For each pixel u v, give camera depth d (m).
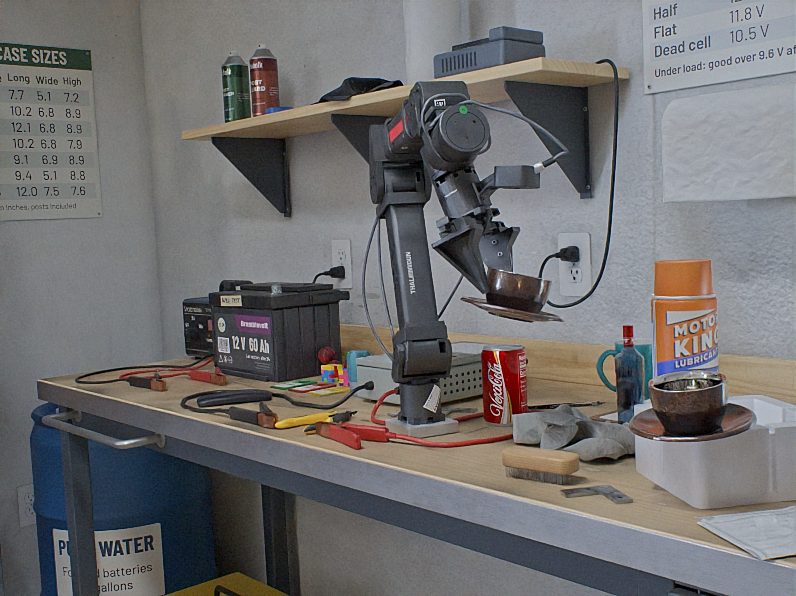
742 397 1.163
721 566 0.880
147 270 2.979
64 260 2.803
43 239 2.760
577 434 1.242
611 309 1.715
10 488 2.715
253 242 2.576
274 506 2.482
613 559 0.972
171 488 2.460
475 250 1.130
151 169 2.975
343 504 1.382
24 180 2.715
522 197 1.849
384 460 1.260
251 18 2.491
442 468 1.205
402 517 1.284
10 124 2.686
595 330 1.745
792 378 1.450
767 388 1.482
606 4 1.667
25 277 2.728
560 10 1.742
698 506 0.996
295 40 2.355
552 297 1.814
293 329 1.948
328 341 2.007
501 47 1.592
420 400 1.386
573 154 1.694
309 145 2.350
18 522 2.733
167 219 2.925
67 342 2.815
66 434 2.117
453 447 1.313
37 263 2.750
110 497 2.388
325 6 2.255
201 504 2.561
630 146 1.655
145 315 2.978
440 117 1.126
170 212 2.907
